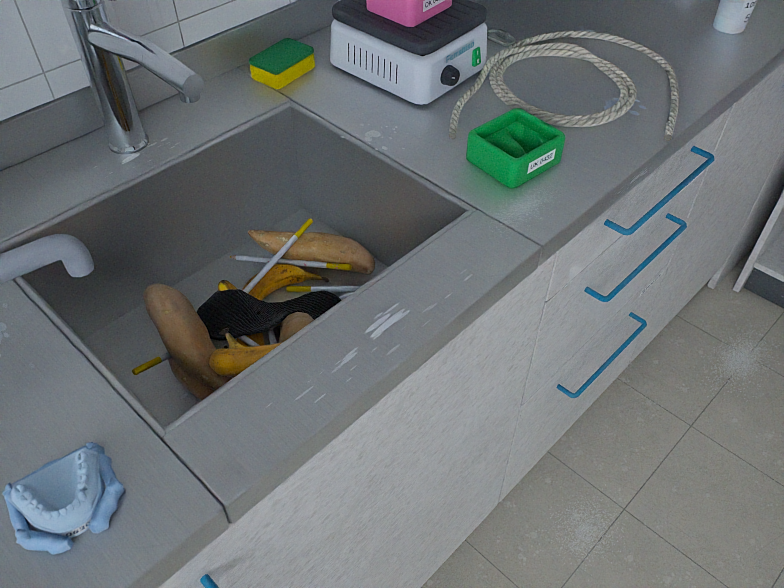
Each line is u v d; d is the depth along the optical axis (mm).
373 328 744
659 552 1502
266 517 718
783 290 1949
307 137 1060
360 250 1050
